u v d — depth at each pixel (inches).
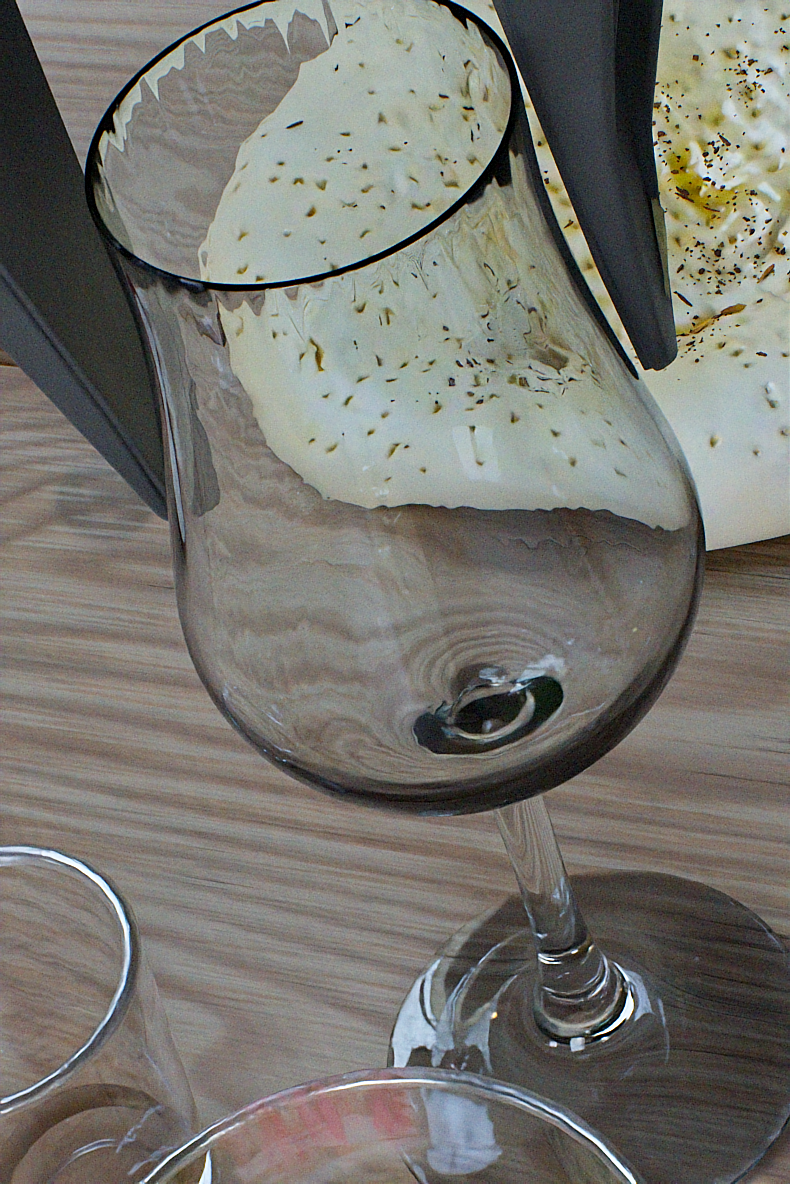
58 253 14.94
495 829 19.87
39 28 25.94
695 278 21.75
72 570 22.10
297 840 20.18
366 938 19.58
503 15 13.22
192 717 21.01
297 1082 19.04
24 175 14.84
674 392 20.73
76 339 14.79
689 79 22.80
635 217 14.27
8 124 14.86
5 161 14.65
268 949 19.70
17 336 14.50
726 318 21.35
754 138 22.36
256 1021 19.39
